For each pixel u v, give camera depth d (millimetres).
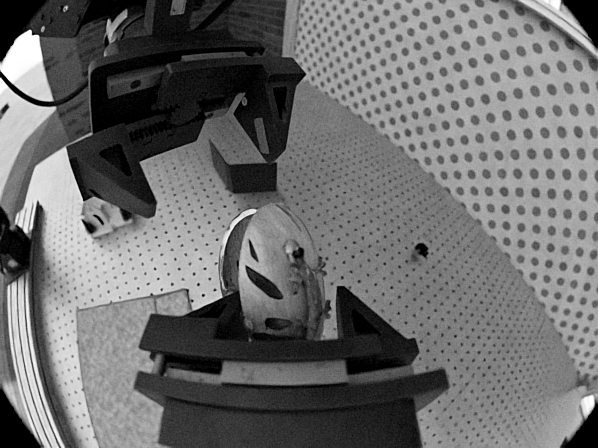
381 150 769
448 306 475
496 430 290
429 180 712
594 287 299
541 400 308
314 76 979
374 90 762
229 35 122
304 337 122
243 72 120
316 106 897
